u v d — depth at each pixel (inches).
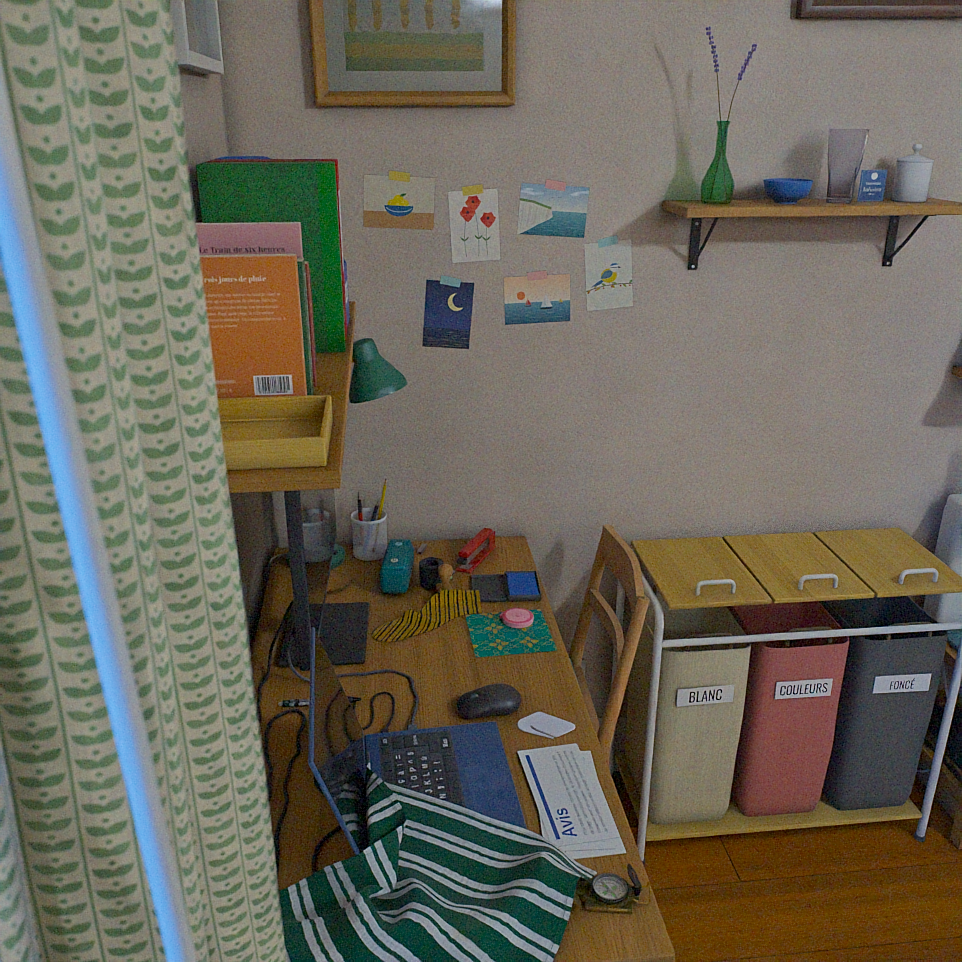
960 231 81.83
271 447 40.09
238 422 45.80
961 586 79.30
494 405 82.98
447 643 69.54
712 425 86.18
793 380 85.40
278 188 55.84
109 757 14.64
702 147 76.56
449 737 58.17
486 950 42.83
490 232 77.16
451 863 48.27
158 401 15.91
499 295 79.28
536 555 89.23
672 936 79.53
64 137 11.49
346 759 50.74
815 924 80.72
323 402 46.23
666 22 72.64
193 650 17.74
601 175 76.48
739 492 89.18
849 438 88.33
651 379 83.76
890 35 74.92
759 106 75.85
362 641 68.91
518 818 51.51
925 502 92.00
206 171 54.88
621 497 87.92
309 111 72.11
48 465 12.76
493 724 59.42
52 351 8.84
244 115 71.69
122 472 13.23
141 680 14.45
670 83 74.38
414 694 63.22
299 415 46.34
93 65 13.80
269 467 40.42
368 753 56.41
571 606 91.85
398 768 55.37
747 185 78.16
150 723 14.75
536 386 82.76
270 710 61.73
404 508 85.78
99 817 14.94
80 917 15.57
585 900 46.50
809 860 87.63
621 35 72.62
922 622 81.52
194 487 16.76
